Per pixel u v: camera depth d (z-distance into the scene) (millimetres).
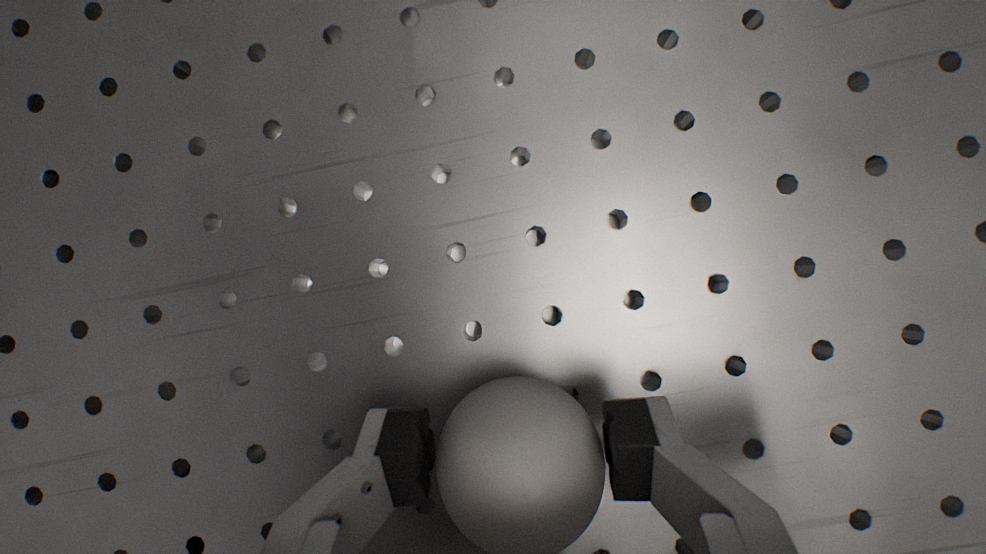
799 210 157
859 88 160
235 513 169
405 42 166
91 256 173
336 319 167
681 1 160
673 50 160
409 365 165
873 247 156
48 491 174
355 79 167
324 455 167
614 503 161
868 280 156
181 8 171
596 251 161
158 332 171
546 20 163
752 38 158
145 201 172
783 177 161
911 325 158
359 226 167
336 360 167
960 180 154
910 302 155
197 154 175
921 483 154
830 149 157
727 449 158
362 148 167
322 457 167
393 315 166
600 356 161
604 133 165
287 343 168
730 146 159
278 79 169
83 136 173
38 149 174
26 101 175
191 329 170
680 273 159
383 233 166
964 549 154
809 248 157
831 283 156
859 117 156
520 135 163
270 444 168
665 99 160
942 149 154
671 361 160
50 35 174
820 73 157
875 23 156
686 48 160
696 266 159
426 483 126
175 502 170
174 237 171
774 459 157
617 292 161
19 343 174
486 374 164
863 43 156
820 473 156
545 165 162
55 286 174
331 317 167
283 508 168
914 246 155
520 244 163
